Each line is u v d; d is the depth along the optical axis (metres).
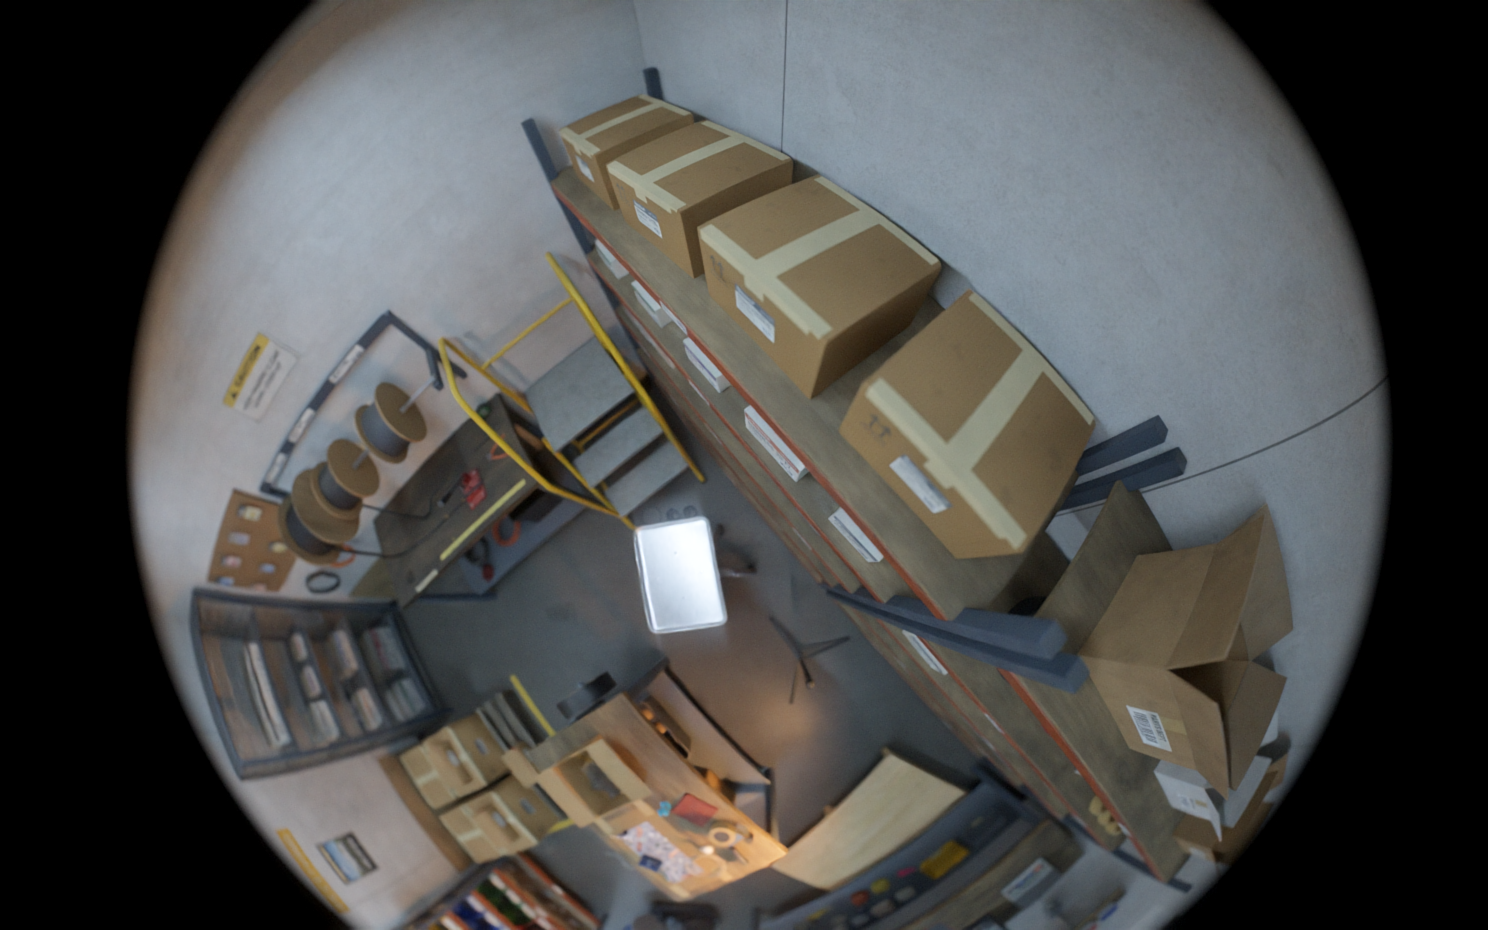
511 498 1.507
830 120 0.632
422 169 0.665
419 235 0.828
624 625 2.163
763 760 1.883
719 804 1.135
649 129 0.741
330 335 0.755
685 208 0.618
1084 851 0.781
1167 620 0.322
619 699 1.287
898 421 0.494
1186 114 0.128
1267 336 0.183
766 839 1.069
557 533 2.339
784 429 0.701
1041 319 0.582
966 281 0.686
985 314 0.543
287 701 0.744
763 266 0.565
